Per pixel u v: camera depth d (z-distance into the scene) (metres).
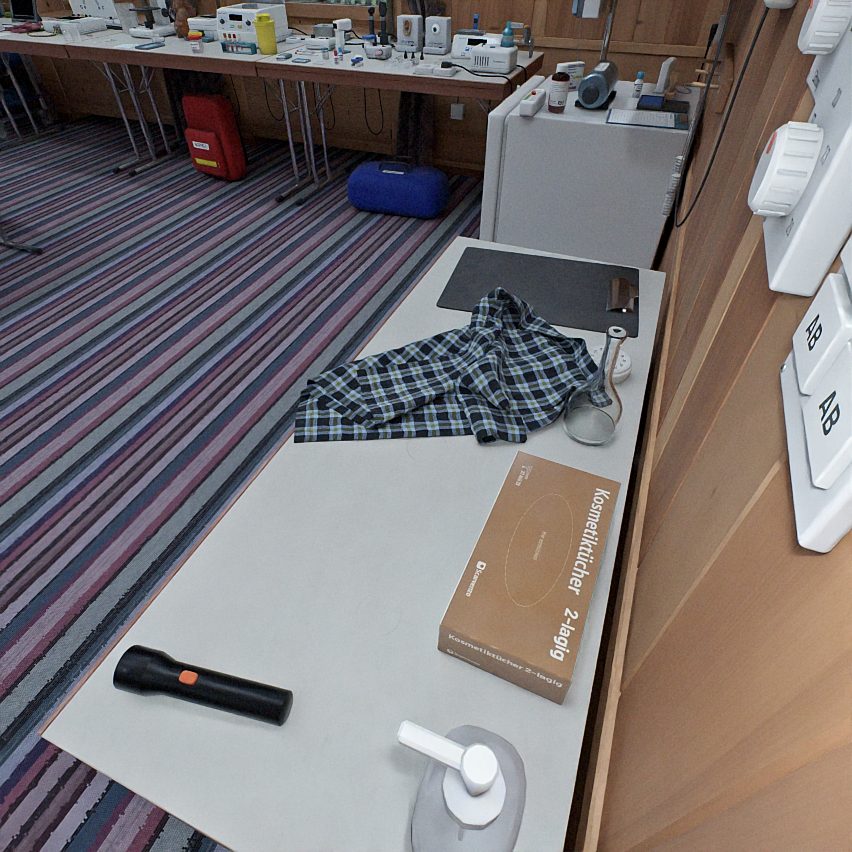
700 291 0.673
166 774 0.415
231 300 2.436
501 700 0.453
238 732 0.436
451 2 2.971
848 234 0.249
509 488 0.555
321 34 2.872
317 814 0.396
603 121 1.507
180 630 0.498
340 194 3.337
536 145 1.599
